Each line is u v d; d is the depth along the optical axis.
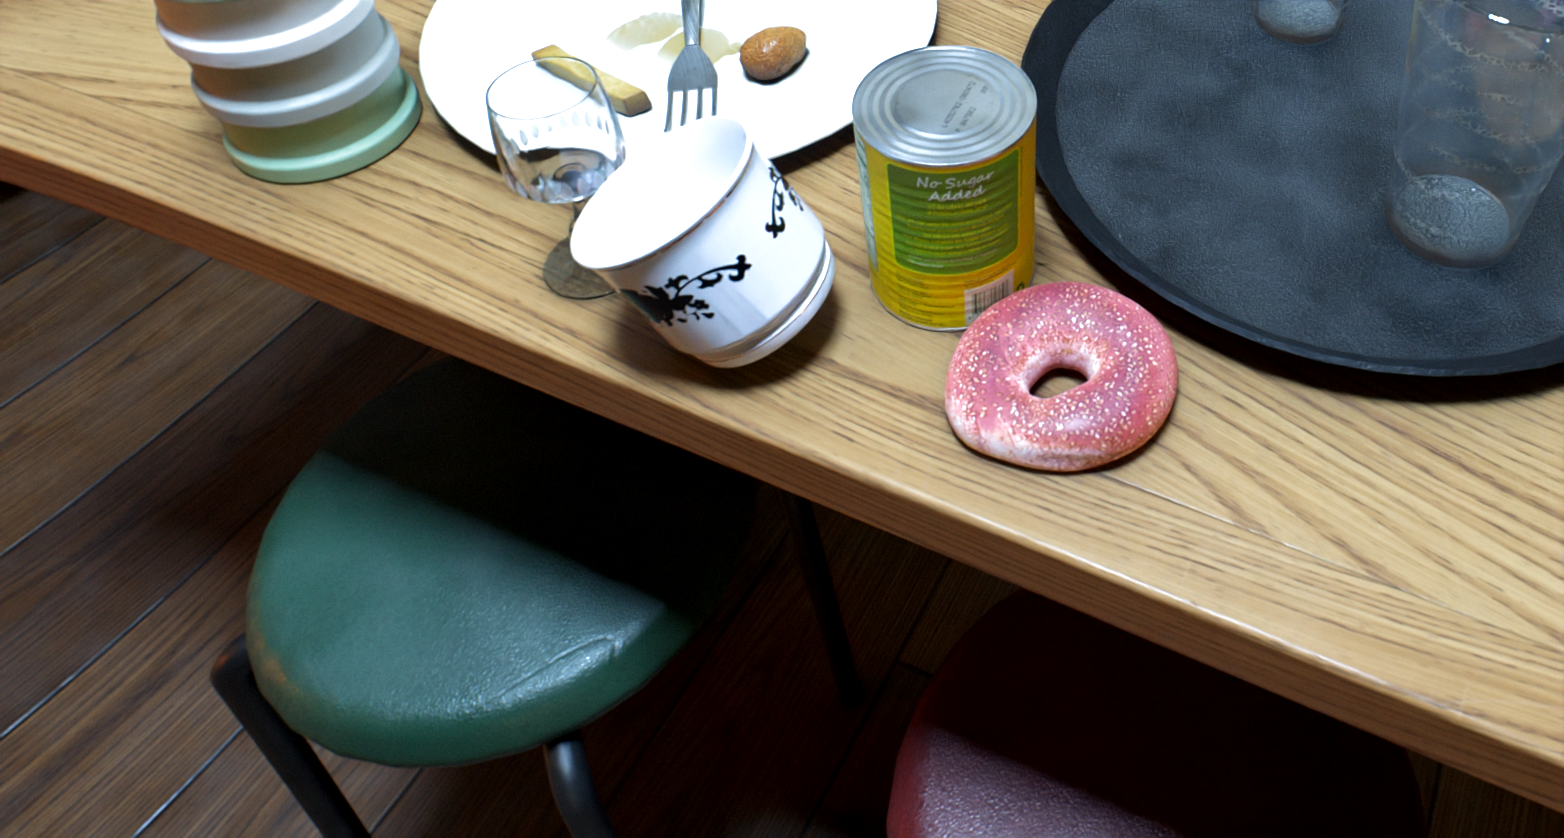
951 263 0.519
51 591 1.212
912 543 1.271
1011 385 0.503
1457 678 0.442
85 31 0.680
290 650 0.716
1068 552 0.472
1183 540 0.477
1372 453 0.510
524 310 0.549
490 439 0.821
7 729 1.129
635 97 0.633
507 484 0.795
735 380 0.525
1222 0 0.739
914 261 0.521
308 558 0.756
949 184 0.489
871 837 1.066
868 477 0.493
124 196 0.602
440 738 0.692
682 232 0.464
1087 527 0.480
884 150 0.488
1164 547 0.475
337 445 0.816
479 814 1.070
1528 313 0.564
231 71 0.559
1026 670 0.721
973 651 0.730
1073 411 0.491
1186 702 0.709
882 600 1.225
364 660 0.712
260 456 1.319
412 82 0.642
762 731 1.128
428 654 0.715
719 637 1.192
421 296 0.553
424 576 0.749
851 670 1.113
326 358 1.415
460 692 0.701
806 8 0.714
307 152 0.593
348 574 0.749
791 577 1.239
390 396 0.846
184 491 1.287
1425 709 0.436
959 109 0.508
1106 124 0.650
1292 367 0.541
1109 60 0.691
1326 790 0.678
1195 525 0.482
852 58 0.679
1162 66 0.689
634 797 1.083
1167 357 0.514
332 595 0.739
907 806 0.669
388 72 0.606
